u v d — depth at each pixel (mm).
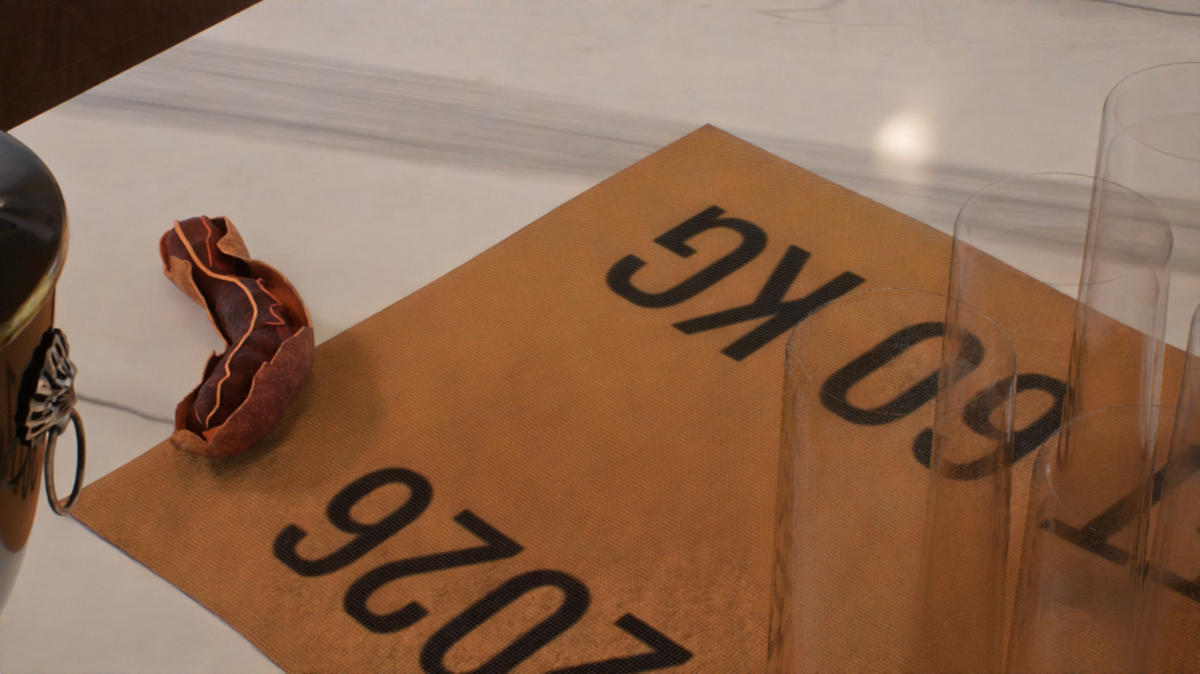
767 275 969
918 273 967
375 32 1131
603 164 1038
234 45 1126
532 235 995
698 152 1040
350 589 833
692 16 1133
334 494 873
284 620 822
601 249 986
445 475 880
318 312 961
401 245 996
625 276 971
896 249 980
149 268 988
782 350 931
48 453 607
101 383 930
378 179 1034
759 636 810
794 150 1042
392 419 905
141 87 1099
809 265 973
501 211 1013
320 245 997
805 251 981
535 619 820
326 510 866
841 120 1059
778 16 1131
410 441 895
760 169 1028
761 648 806
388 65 1107
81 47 2861
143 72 1109
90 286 980
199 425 877
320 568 842
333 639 814
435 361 932
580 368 926
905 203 1008
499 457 887
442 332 946
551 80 1093
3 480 600
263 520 863
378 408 910
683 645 808
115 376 933
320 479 880
